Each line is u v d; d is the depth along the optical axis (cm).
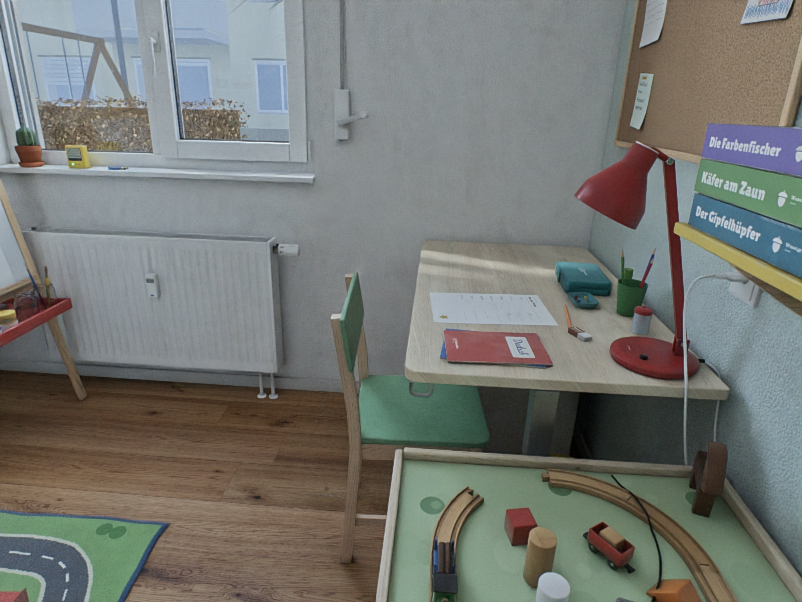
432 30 173.5
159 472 171.8
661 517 87.0
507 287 146.7
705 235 71.8
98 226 206.4
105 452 180.6
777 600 73.4
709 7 110.8
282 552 142.6
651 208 139.5
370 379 153.5
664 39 133.1
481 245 191.1
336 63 179.2
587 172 185.7
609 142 176.7
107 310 205.3
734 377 97.5
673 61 127.4
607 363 103.8
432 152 187.2
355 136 187.2
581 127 180.6
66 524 148.6
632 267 150.8
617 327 121.5
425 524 85.8
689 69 118.8
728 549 82.2
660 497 93.2
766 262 59.3
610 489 93.2
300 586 132.6
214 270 196.0
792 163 55.1
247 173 197.2
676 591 70.3
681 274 98.2
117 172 195.2
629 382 96.7
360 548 144.7
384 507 159.9
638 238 147.4
